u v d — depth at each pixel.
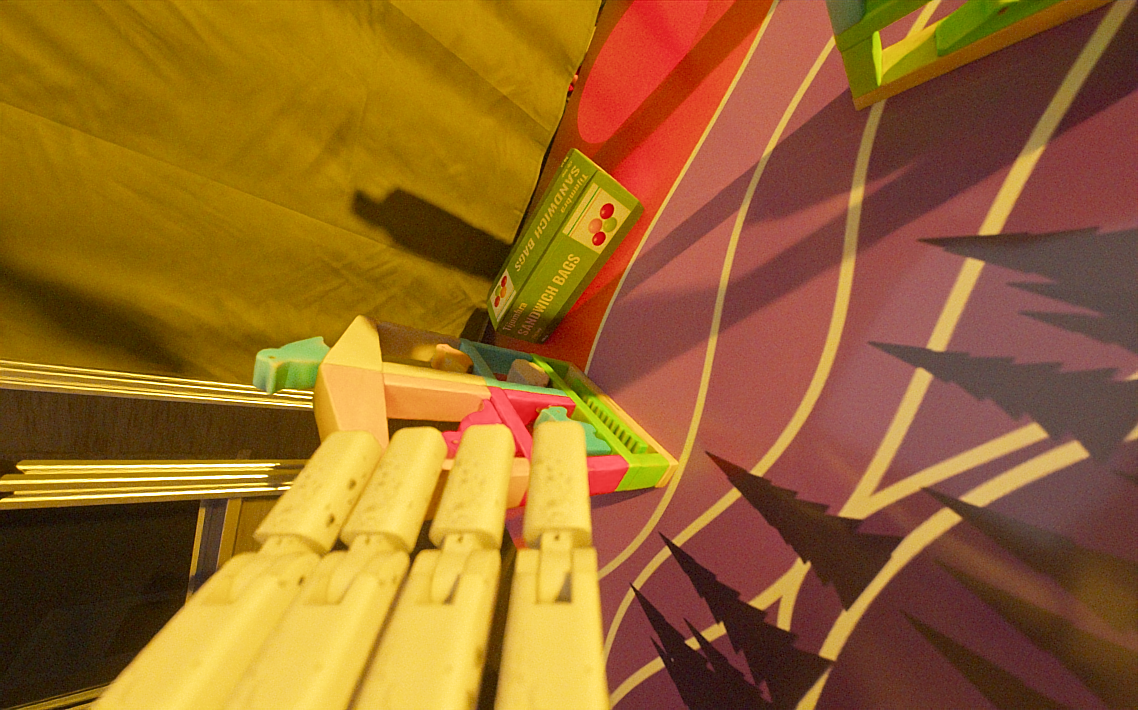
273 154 0.301
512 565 1.608
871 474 0.135
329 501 0.071
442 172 0.380
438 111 0.353
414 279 0.409
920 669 0.115
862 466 0.138
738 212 0.204
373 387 0.135
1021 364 0.111
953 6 0.141
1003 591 0.105
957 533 0.115
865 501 0.135
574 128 0.387
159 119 0.259
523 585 0.052
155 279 0.295
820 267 0.163
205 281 0.314
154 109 0.255
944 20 0.132
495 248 0.452
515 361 0.244
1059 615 0.096
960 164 0.131
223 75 0.267
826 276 0.161
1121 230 0.100
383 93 0.323
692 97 0.251
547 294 0.299
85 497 0.182
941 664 0.112
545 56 0.388
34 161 0.235
